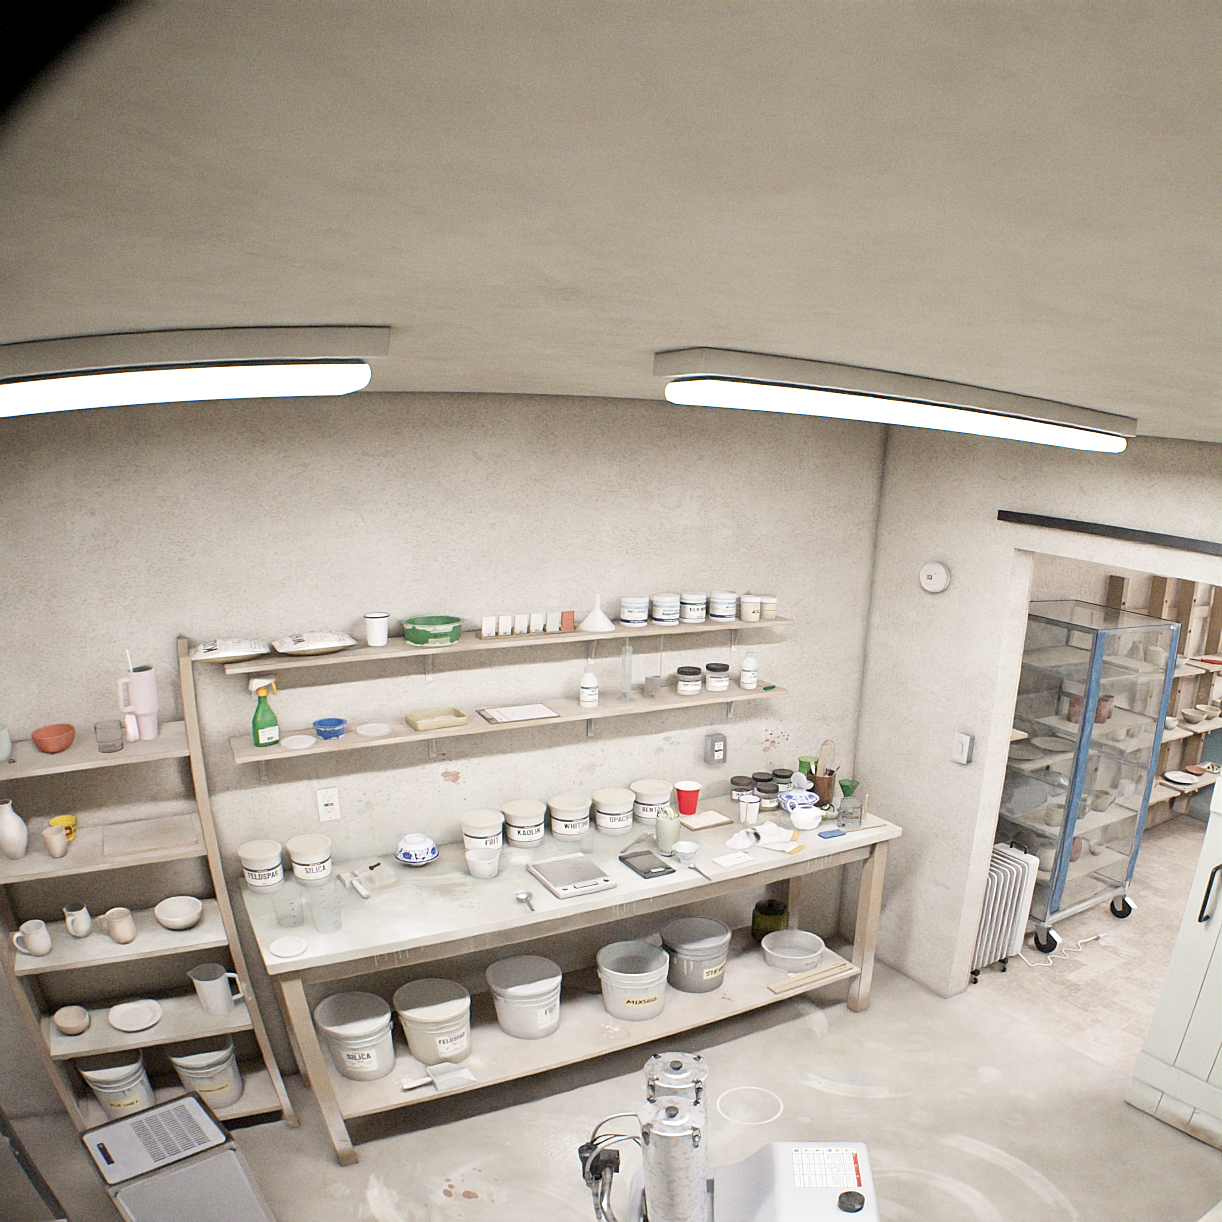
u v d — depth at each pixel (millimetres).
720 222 608
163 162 333
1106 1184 2683
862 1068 3319
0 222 337
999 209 526
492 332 1233
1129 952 4309
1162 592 5090
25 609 1887
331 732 2495
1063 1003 3841
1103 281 704
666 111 373
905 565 3703
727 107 368
